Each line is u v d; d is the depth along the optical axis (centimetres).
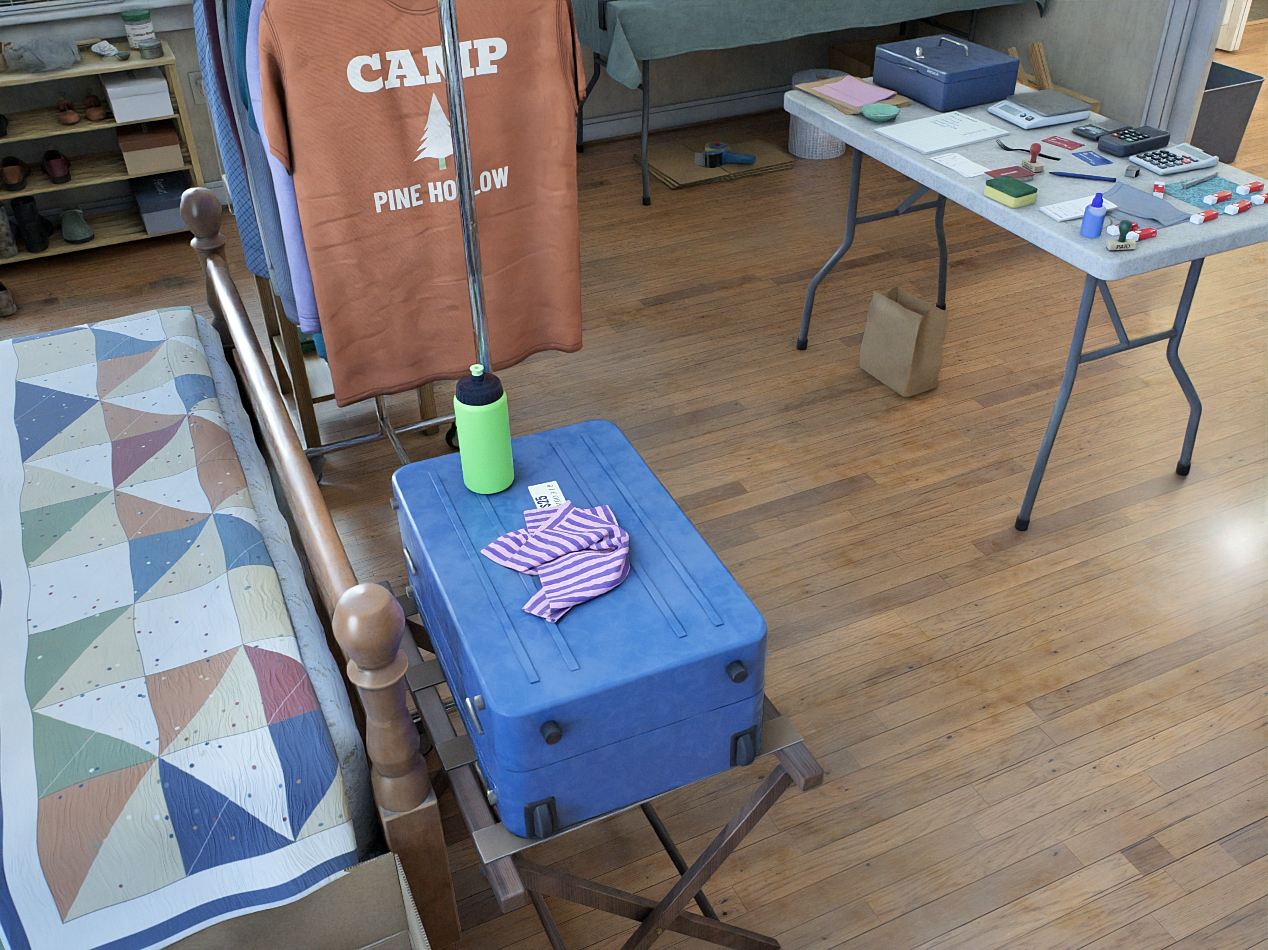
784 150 484.9
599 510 160.3
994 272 385.0
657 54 403.4
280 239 195.7
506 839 143.3
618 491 164.7
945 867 196.6
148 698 148.2
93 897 134.3
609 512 159.6
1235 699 226.5
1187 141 421.8
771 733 156.5
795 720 224.5
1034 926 187.1
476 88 169.2
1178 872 194.8
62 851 132.3
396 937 154.7
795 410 317.1
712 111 512.2
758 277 385.8
